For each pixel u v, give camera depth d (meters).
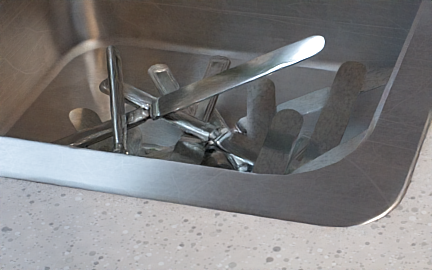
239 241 0.476
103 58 0.954
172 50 0.962
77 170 0.516
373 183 0.504
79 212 0.494
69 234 0.482
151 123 0.873
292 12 0.919
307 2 0.911
